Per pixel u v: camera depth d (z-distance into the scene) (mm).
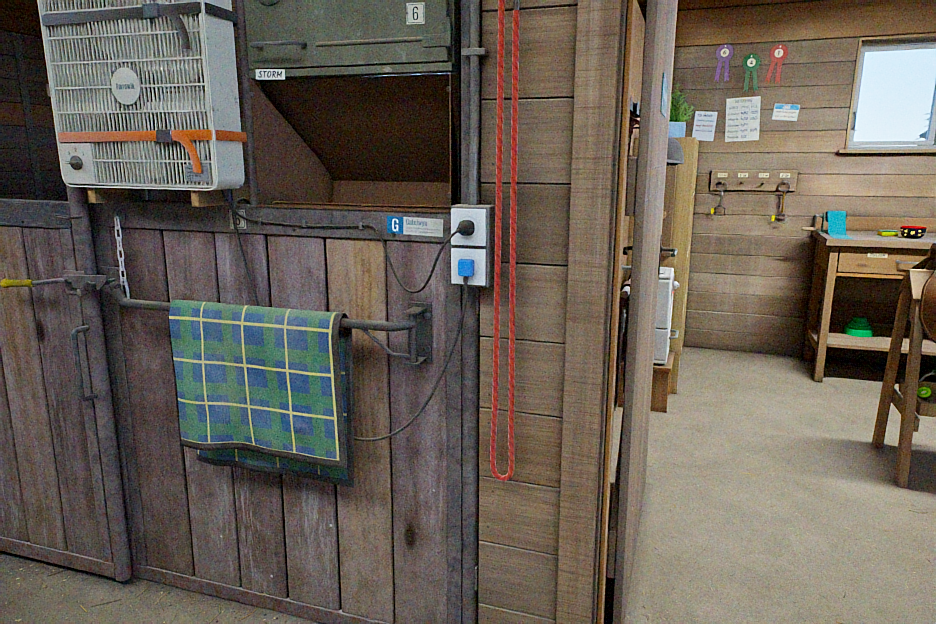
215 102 1661
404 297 1717
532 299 1602
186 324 1803
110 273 2006
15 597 2158
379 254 1717
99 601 2135
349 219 1716
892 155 4334
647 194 1664
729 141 4621
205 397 1820
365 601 1965
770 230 4652
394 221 1676
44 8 1750
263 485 1996
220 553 2110
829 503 2748
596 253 1511
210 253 1885
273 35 1680
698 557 2370
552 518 1705
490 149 1560
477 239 1548
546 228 1556
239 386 1792
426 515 1832
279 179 1842
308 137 1888
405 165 1878
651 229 1951
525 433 1680
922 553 2411
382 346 1650
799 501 2761
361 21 1599
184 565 2171
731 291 4817
